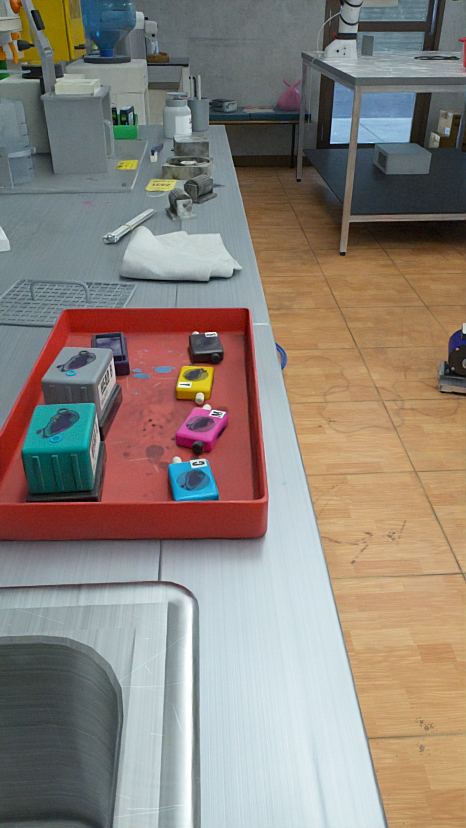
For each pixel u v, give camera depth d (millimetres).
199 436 484
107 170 1241
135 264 784
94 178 1210
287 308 2892
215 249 873
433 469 1905
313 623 359
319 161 4428
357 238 3736
